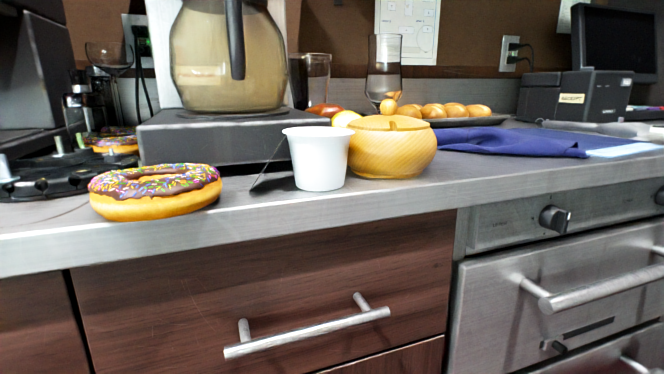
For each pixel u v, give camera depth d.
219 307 0.334
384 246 0.385
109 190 0.255
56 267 0.264
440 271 0.426
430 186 0.371
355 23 0.934
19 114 0.533
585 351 0.601
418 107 0.921
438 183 0.374
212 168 0.315
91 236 0.267
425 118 0.843
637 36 1.064
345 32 0.931
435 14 1.009
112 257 0.276
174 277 0.311
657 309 0.648
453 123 0.819
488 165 0.451
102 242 0.271
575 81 0.792
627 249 0.556
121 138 0.483
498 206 0.435
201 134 0.373
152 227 0.281
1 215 0.285
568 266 0.511
